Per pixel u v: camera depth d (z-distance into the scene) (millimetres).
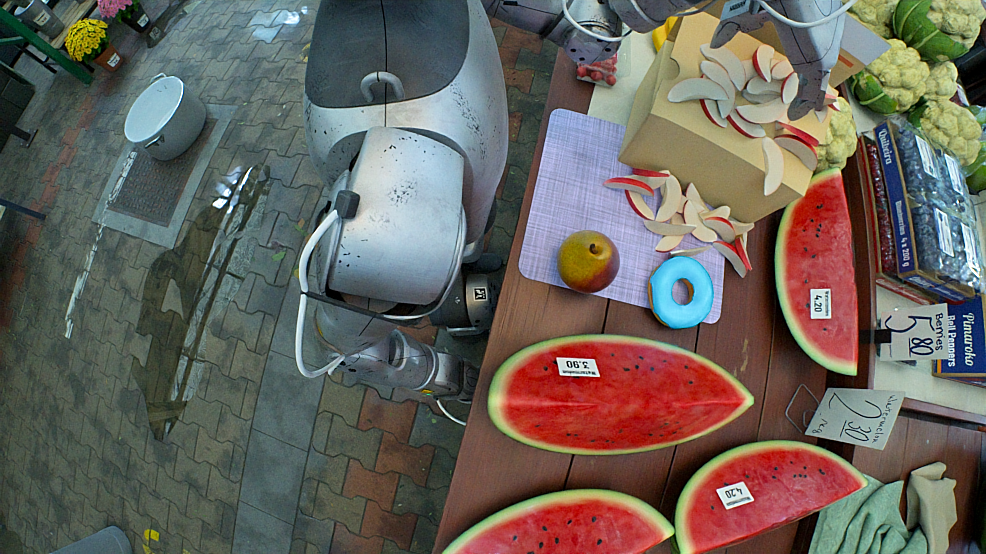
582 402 315
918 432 349
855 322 334
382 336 254
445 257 186
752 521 295
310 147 197
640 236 464
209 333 1245
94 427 1132
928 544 276
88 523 1027
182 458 1134
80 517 1030
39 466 1062
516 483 401
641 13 261
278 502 1122
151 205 1358
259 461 1152
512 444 410
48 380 1160
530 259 454
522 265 453
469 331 894
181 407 1178
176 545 1048
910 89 396
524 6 285
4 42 1100
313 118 182
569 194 473
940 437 346
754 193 401
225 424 1174
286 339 1251
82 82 1558
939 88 404
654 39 523
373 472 1163
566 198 472
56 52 1258
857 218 429
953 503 318
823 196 394
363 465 1167
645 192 452
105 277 1280
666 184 458
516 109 1461
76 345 1206
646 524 305
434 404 1218
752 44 322
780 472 339
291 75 1503
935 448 342
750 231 472
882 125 394
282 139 1423
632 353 385
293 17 1601
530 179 479
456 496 396
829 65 198
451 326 605
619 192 476
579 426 340
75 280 1273
